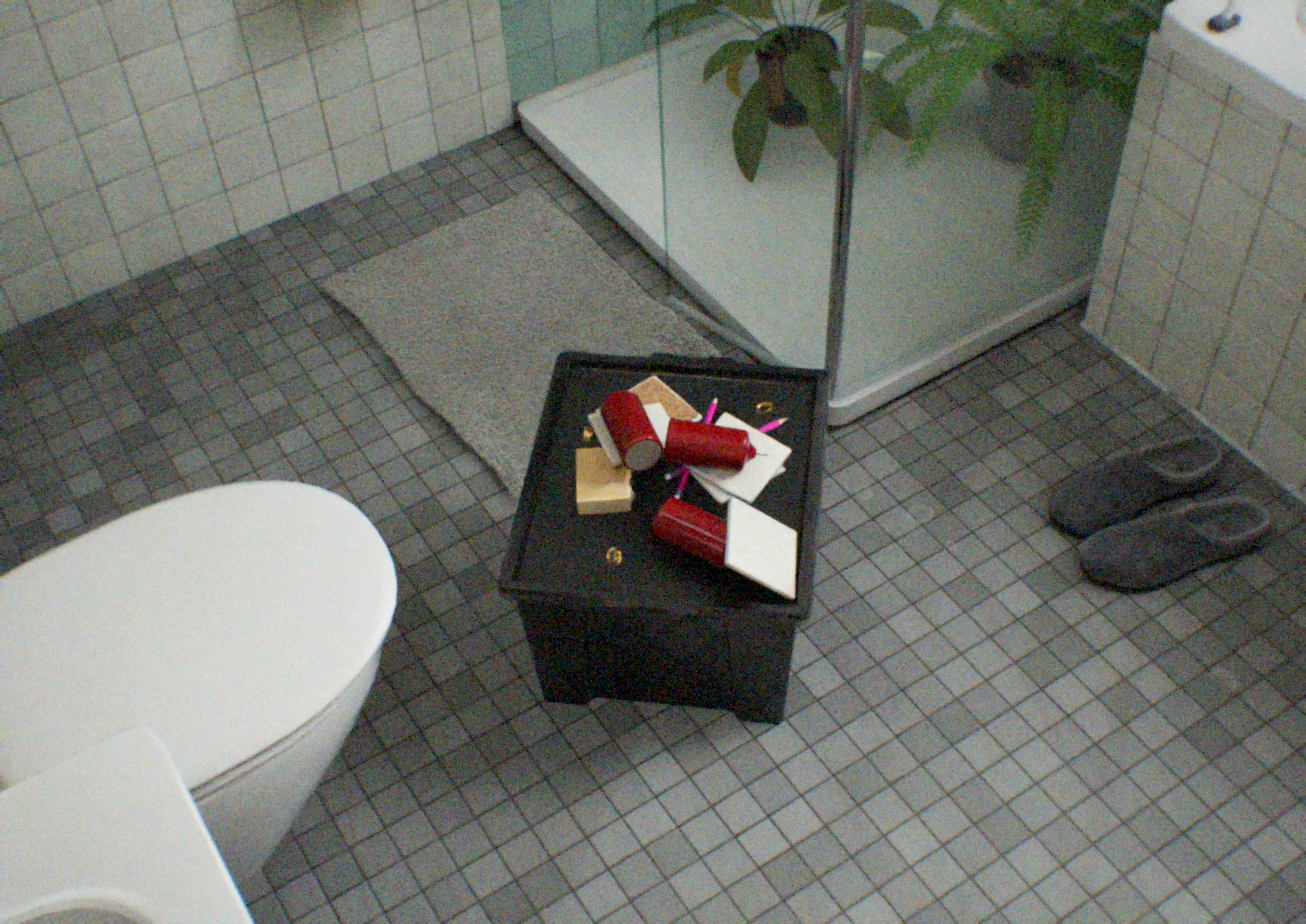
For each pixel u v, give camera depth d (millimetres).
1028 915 1757
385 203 2710
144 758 953
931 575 2098
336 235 2654
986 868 1799
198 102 2455
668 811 1868
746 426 1906
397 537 2182
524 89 2813
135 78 2364
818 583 2097
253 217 2654
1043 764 1891
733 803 1872
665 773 1904
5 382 2436
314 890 1815
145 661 1488
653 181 2649
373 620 1518
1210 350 2197
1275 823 1823
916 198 2595
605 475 1864
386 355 2441
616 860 1827
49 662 1492
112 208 2486
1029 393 2327
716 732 1942
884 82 2534
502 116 2824
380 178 2757
